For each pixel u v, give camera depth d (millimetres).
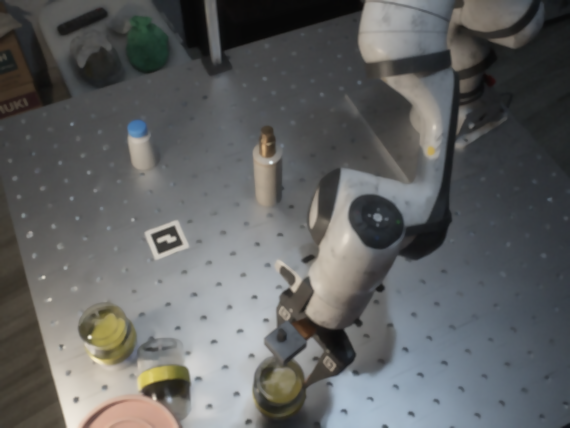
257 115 1433
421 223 804
